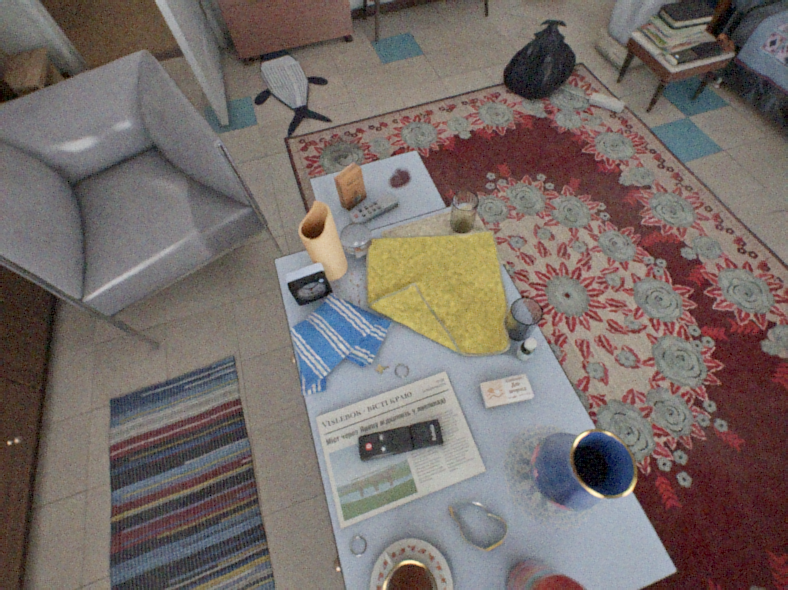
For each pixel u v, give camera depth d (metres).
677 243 1.806
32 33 2.352
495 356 0.848
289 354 1.611
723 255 1.766
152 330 1.686
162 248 1.352
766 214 1.878
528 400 0.800
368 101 2.402
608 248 1.806
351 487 0.727
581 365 1.540
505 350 0.835
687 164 2.055
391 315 0.886
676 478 1.336
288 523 1.315
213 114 2.391
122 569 1.262
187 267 1.443
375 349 0.850
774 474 1.332
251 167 2.154
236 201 1.446
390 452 0.736
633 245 1.809
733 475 1.334
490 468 0.741
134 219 1.349
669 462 1.361
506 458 0.748
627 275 1.732
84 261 1.309
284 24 2.495
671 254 1.778
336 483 0.732
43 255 1.138
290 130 2.277
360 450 0.741
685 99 2.311
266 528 1.310
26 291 1.567
